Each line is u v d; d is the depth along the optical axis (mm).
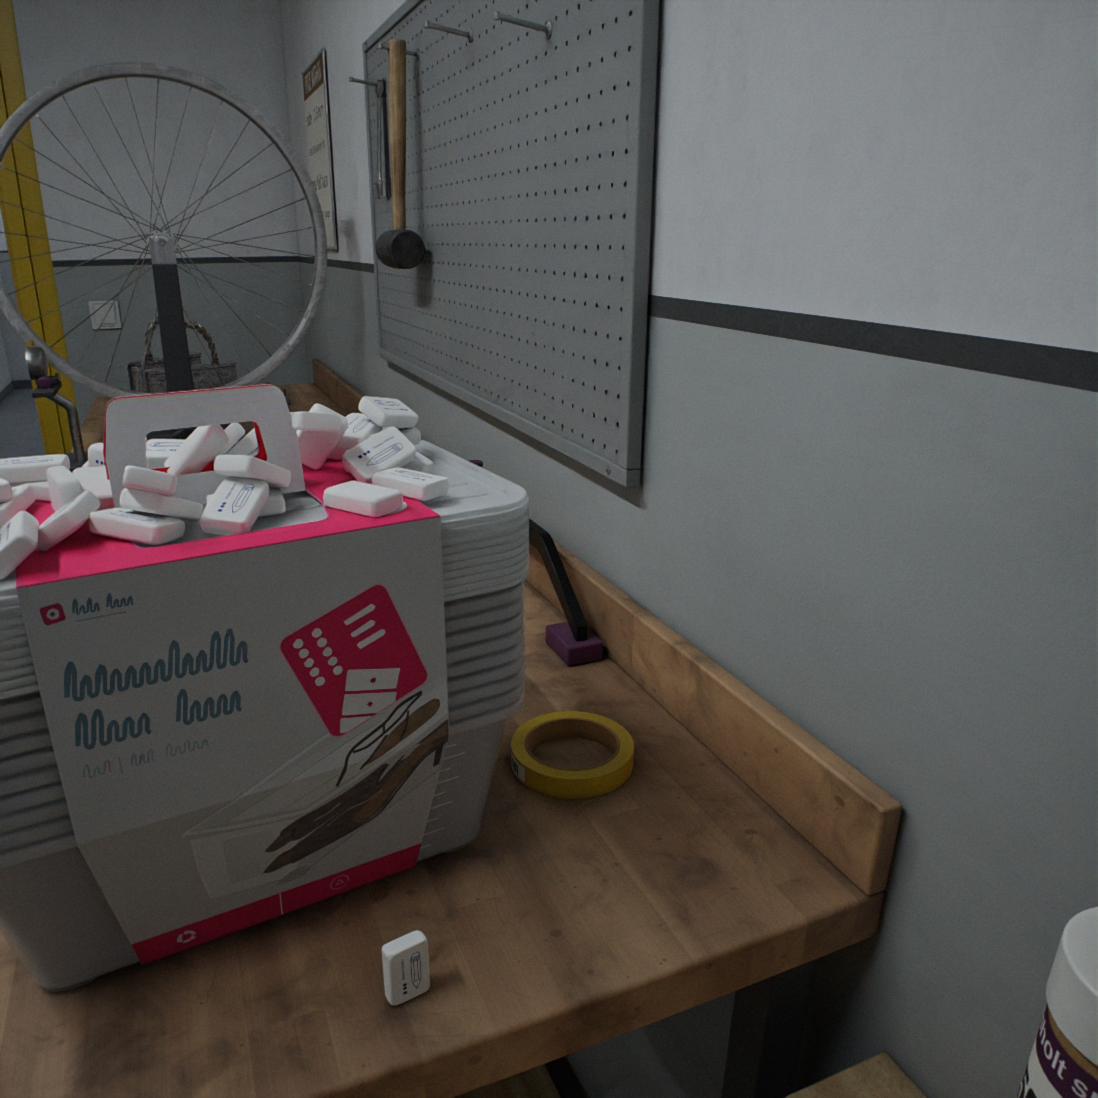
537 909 542
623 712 771
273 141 1637
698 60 631
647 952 509
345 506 467
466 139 1070
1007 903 471
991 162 420
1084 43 367
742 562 669
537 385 963
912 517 502
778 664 643
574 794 650
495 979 489
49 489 464
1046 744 436
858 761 574
